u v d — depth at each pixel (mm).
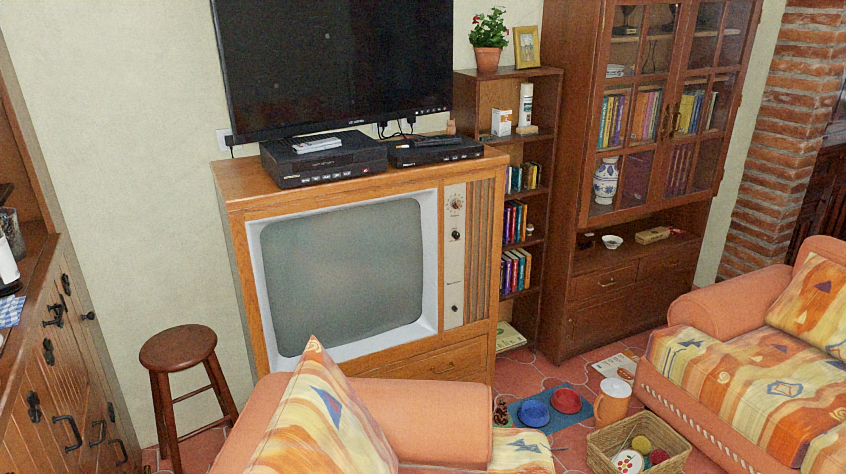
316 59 1760
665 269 2852
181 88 1854
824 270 2196
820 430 1786
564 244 2519
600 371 2734
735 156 3087
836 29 2493
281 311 1850
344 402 1406
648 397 2402
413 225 1959
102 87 1752
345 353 2007
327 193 1685
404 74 1964
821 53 2565
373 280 1951
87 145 1797
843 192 3297
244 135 1717
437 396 1674
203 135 1944
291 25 1677
